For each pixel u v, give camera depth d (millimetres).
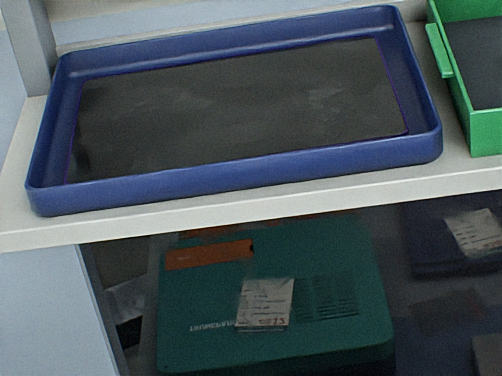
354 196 667
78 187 667
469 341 872
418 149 660
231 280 827
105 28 860
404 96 742
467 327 863
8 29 799
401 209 789
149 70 817
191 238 801
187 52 838
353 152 660
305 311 848
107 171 701
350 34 832
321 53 798
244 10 853
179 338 863
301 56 798
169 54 838
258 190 675
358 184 664
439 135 659
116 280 824
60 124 781
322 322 855
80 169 708
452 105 727
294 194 666
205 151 703
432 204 786
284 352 875
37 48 809
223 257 812
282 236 801
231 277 825
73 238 682
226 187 672
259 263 817
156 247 805
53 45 847
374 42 800
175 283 827
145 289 830
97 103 784
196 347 869
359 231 800
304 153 659
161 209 674
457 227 800
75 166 713
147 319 849
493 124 653
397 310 849
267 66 793
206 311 845
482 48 782
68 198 672
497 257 819
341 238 804
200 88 780
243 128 721
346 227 798
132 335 860
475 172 658
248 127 721
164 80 799
